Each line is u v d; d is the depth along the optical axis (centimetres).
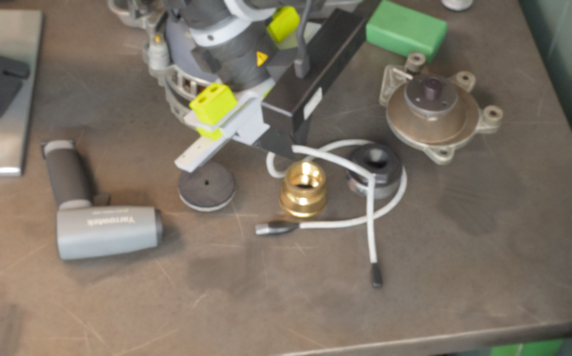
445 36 126.7
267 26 89.3
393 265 106.3
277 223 107.3
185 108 107.9
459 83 117.8
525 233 109.6
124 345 99.3
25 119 114.0
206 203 107.3
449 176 113.6
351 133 116.6
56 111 116.4
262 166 113.2
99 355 98.5
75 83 119.0
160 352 99.0
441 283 105.3
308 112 83.7
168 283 103.7
